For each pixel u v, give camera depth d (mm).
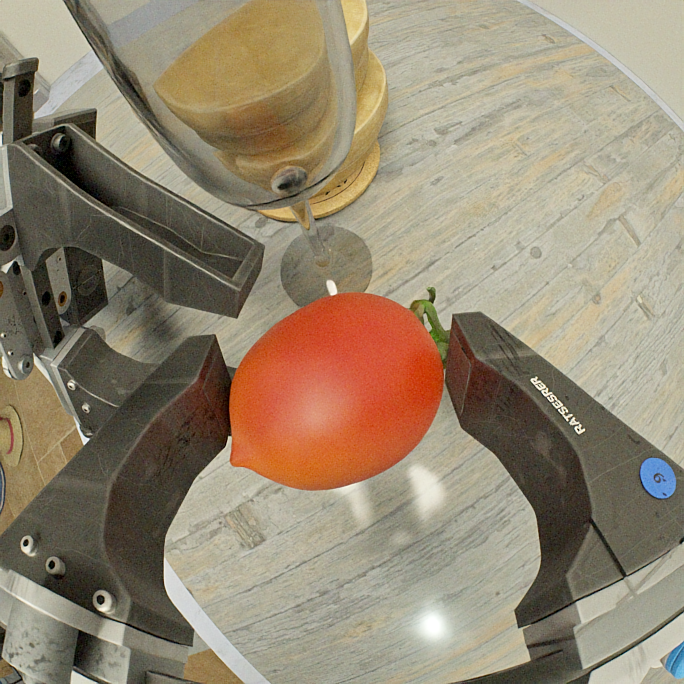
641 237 197
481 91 237
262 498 197
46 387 1036
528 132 224
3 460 1013
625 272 194
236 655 175
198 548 194
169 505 74
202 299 84
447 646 162
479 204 216
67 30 300
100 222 70
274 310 218
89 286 168
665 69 182
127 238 73
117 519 53
